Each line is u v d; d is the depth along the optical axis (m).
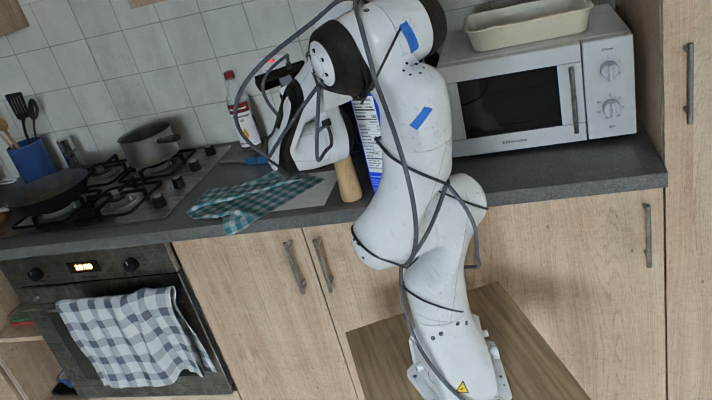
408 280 1.086
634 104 1.410
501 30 1.445
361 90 0.851
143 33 2.020
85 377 2.017
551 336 1.599
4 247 1.782
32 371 2.239
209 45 1.997
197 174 1.930
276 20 1.912
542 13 1.585
